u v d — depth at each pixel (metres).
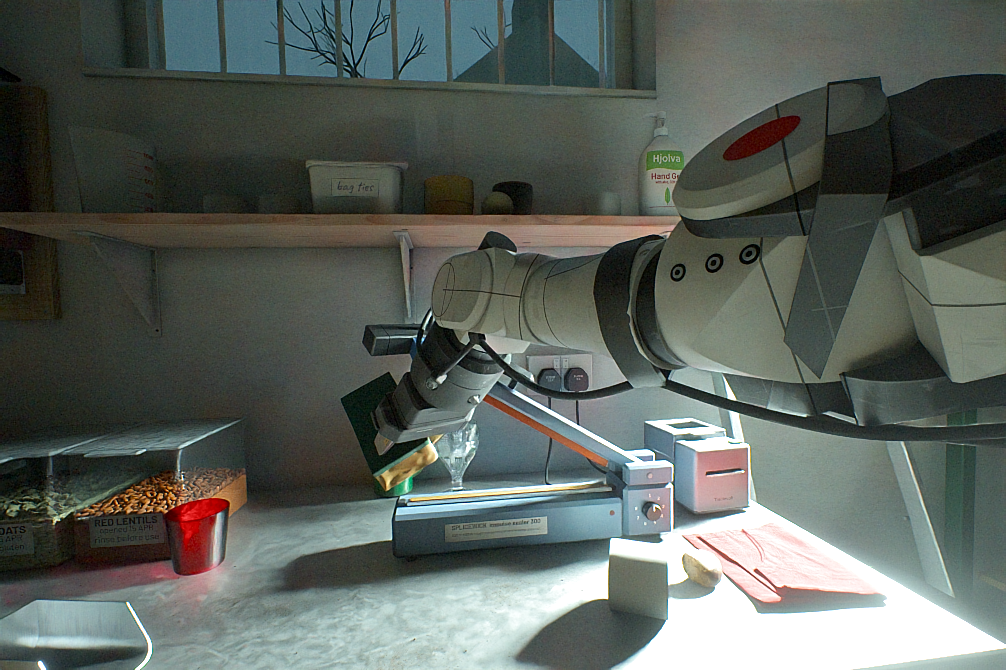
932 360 0.168
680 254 0.205
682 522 0.743
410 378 0.489
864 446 1.148
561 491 0.695
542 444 1.039
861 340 0.184
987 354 0.143
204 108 0.917
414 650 0.466
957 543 1.123
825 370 0.194
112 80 0.893
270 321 0.951
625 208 1.040
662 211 0.848
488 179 0.997
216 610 0.541
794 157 0.154
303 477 0.973
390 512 0.813
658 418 1.073
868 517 1.159
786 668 0.430
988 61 1.146
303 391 0.966
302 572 0.621
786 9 1.070
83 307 0.904
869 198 0.133
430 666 0.444
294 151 0.943
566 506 0.663
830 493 1.141
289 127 0.939
